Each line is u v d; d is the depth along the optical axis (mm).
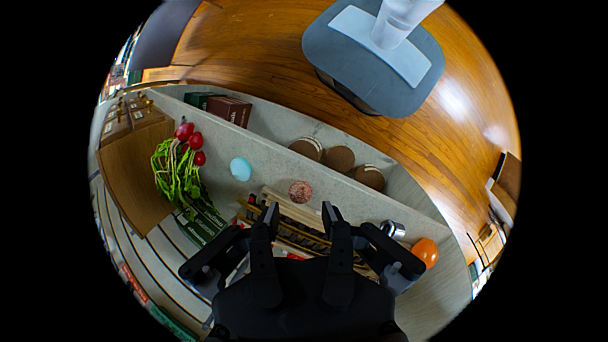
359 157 605
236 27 528
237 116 567
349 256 54
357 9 203
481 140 356
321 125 594
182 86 447
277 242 233
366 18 216
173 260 175
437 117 490
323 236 196
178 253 203
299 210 190
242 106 563
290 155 177
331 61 329
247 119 660
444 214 675
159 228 215
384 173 600
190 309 84
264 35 545
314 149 521
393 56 258
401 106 326
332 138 604
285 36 533
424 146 582
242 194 233
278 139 674
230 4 398
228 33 555
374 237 71
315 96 654
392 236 149
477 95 254
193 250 243
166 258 162
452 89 370
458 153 497
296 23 480
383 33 182
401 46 230
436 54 188
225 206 271
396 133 613
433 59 206
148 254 121
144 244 131
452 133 478
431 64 220
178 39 344
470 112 351
